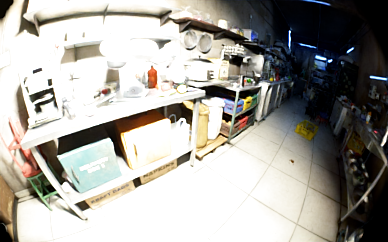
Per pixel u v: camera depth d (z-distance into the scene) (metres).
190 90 1.109
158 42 1.307
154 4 0.863
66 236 0.571
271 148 1.815
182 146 1.375
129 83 0.902
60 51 0.722
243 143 1.945
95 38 0.712
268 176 1.338
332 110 2.577
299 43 5.447
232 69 2.388
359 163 0.908
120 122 1.023
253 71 2.080
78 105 0.810
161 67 1.457
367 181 0.528
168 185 1.271
